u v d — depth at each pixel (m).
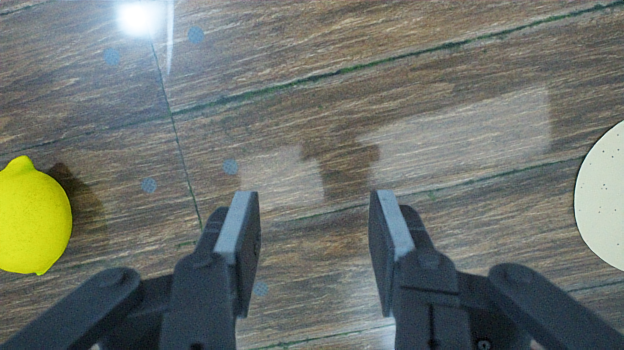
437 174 0.382
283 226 0.397
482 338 0.095
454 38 0.365
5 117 0.398
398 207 0.125
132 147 0.395
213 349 0.069
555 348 0.078
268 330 0.412
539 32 0.361
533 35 0.361
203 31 0.377
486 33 0.363
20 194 0.346
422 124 0.377
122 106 0.391
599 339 0.077
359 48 0.371
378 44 0.370
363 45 0.371
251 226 0.125
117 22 0.380
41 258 0.361
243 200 0.130
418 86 0.373
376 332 0.406
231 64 0.379
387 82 0.374
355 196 0.389
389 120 0.378
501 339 0.093
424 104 0.374
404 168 0.383
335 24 0.370
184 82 0.384
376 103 0.377
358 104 0.378
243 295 0.111
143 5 0.377
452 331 0.072
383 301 0.115
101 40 0.383
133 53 0.383
